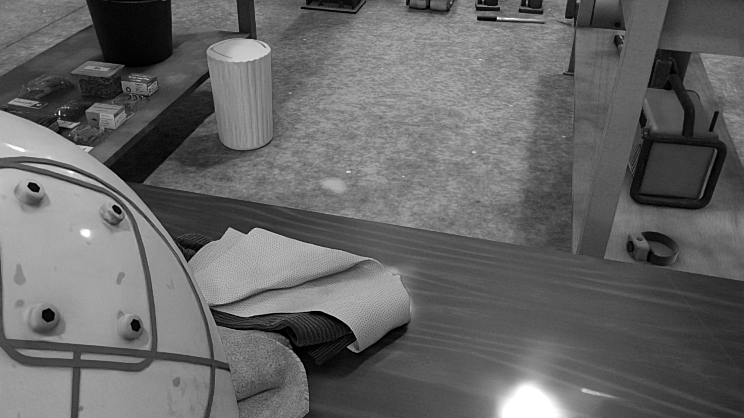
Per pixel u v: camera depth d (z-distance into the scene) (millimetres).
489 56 3075
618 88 1228
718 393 557
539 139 2438
